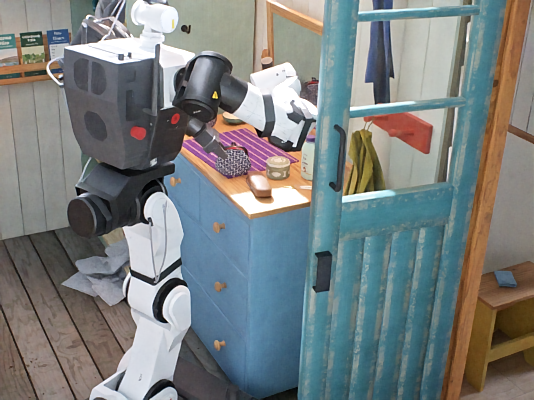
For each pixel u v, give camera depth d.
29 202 3.897
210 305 2.951
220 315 2.878
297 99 2.085
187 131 2.584
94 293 3.515
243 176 2.698
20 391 2.929
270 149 2.906
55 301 3.456
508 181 3.246
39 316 3.353
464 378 3.093
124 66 1.902
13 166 3.784
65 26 3.631
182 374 2.756
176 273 2.390
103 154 2.056
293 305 2.719
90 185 2.113
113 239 3.780
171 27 2.052
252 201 2.533
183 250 3.110
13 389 2.937
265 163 2.792
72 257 3.788
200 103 1.905
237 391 2.606
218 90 1.938
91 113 2.005
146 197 2.166
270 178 2.689
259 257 2.560
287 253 2.610
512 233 3.279
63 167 3.916
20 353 3.131
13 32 3.532
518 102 3.121
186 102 1.917
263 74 2.283
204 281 2.962
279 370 2.816
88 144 2.077
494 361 3.196
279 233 2.559
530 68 3.035
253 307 2.635
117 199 2.068
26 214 3.915
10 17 3.500
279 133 2.034
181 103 1.937
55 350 3.153
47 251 3.829
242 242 2.584
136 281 2.369
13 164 3.780
